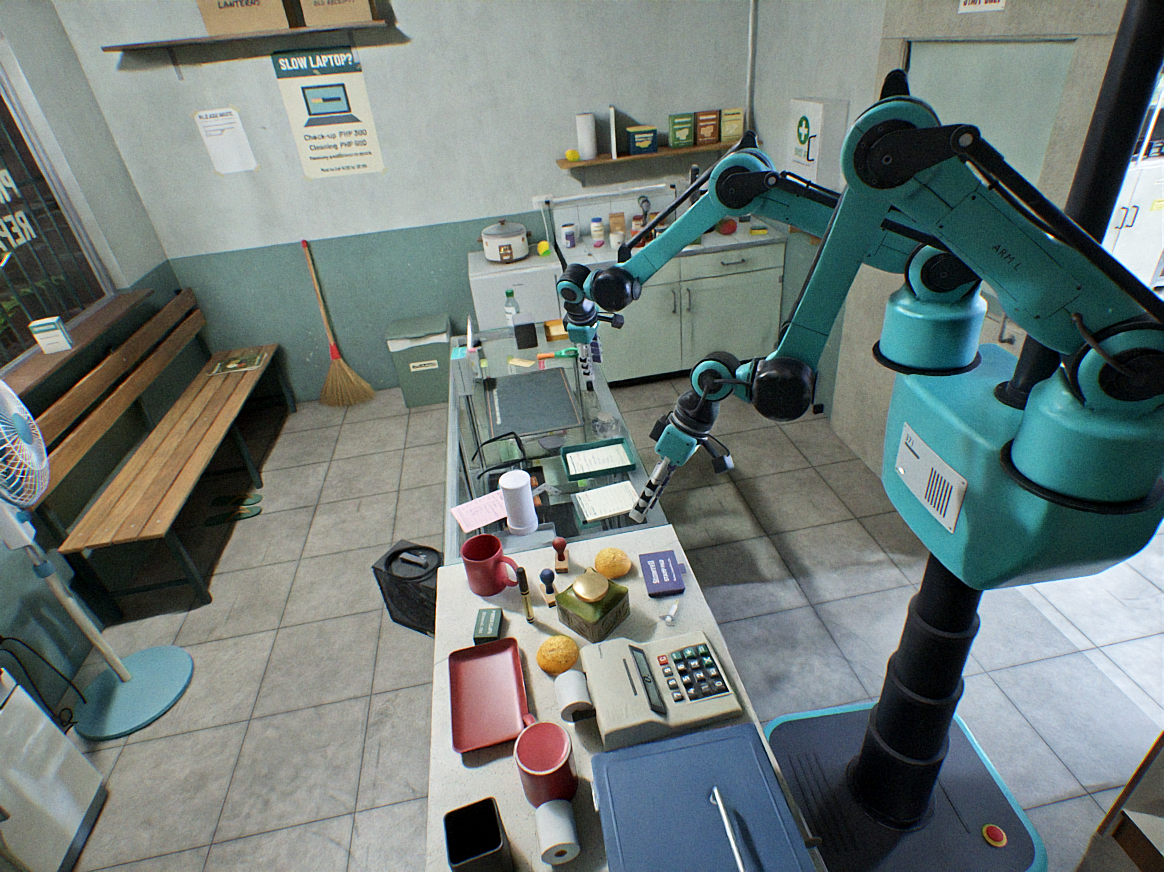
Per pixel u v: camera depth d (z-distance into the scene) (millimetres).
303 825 1828
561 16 3282
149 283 3314
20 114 2675
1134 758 1786
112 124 3185
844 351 3041
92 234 2982
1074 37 1652
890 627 2233
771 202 1063
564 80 3435
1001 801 1497
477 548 1300
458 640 1185
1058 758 1804
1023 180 613
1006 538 883
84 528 2402
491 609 1214
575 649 1115
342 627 2453
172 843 1816
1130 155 757
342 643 2385
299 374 4024
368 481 3283
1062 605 2250
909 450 1058
